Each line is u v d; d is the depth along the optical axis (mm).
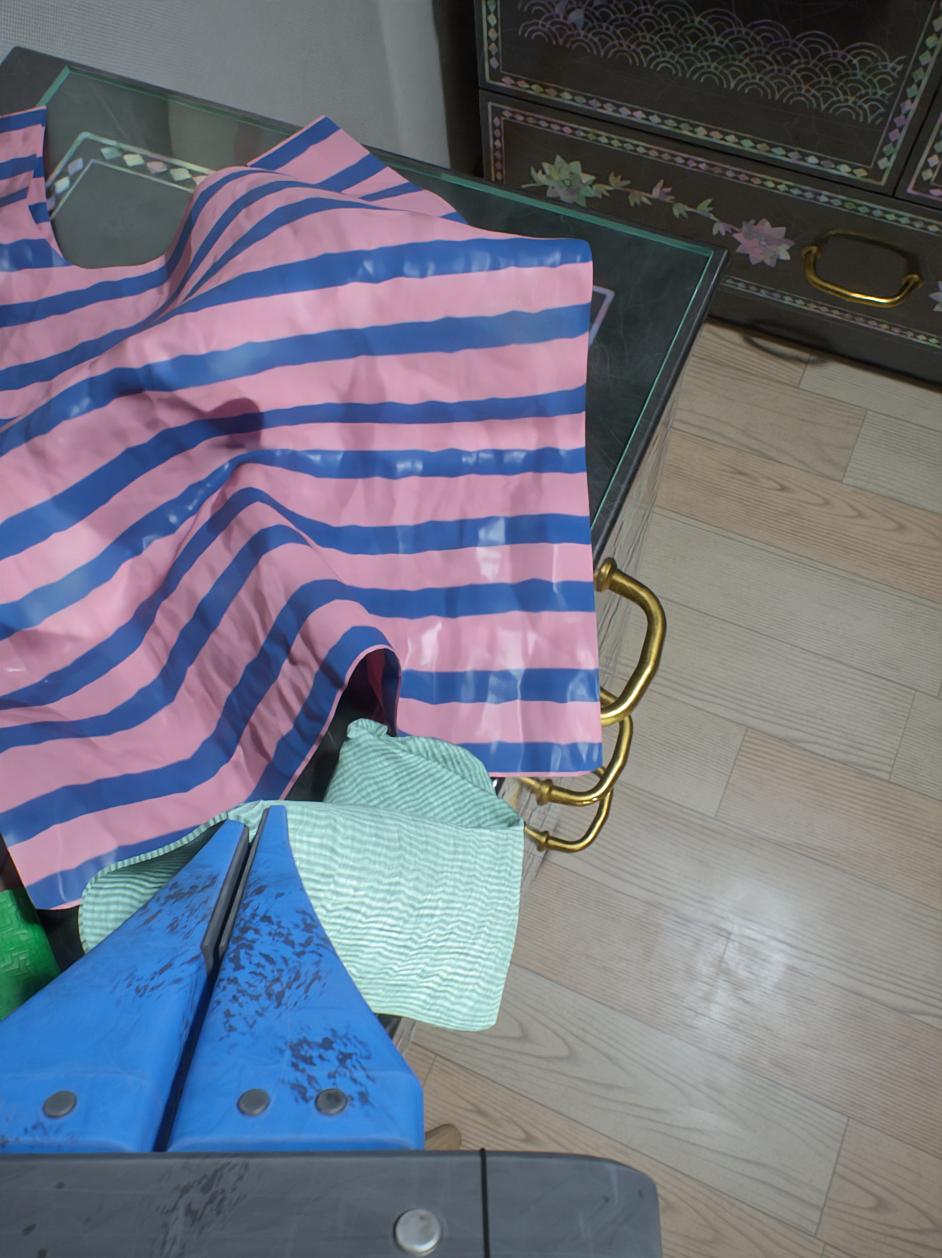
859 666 1141
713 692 1142
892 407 1258
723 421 1268
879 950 1032
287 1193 130
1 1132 146
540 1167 133
